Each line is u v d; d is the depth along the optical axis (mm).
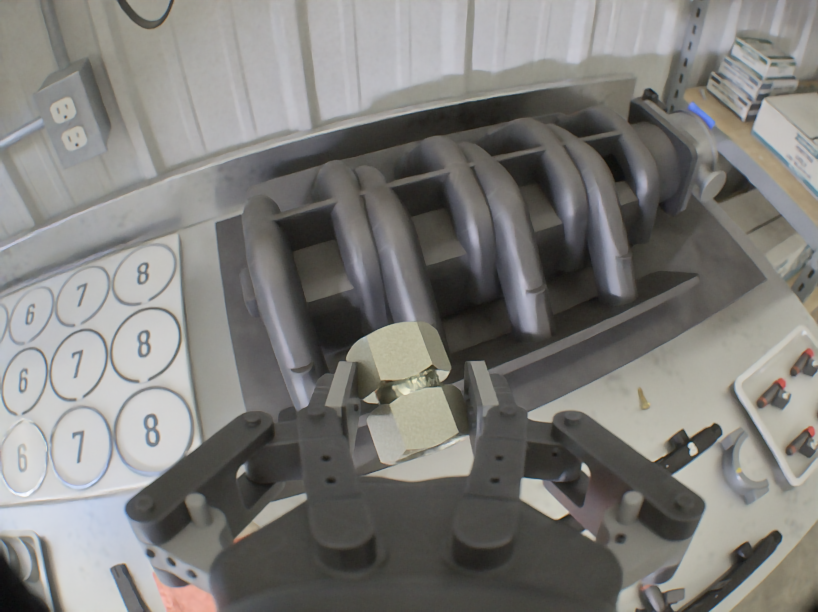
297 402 400
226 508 103
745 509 368
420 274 421
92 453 390
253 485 124
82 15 387
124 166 560
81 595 281
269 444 123
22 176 474
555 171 486
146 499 83
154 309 523
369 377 168
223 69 537
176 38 476
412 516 93
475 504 85
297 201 602
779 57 715
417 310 419
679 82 819
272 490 125
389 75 646
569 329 463
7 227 506
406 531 88
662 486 94
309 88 604
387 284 426
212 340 514
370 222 428
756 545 327
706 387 473
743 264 592
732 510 370
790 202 646
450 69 661
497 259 465
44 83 378
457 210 457
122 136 529
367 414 393
